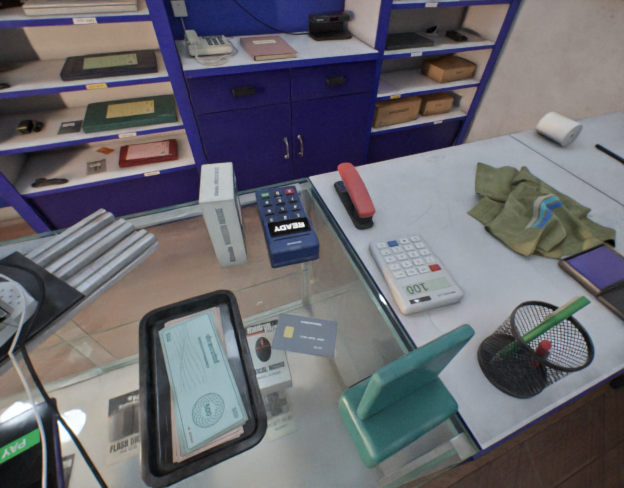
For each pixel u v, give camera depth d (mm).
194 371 382
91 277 442
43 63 1370
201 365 387
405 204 629
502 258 537
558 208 572
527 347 322
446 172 714
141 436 322
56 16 1088
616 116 960
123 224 524
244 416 350
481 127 2197
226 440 334
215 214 418
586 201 657
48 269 449
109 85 1261
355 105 1706
